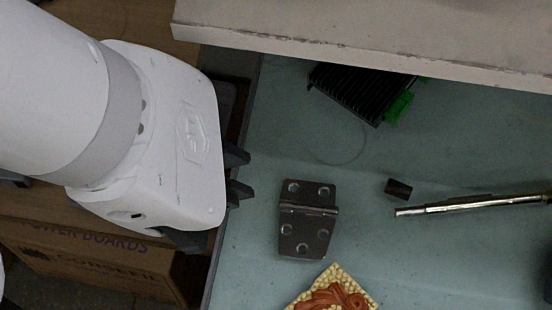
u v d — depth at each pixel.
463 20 0.494
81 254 1.290
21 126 0.342
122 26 0.731
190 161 0.468
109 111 0.383
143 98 0.420
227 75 1.104
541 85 0.486
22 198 1.059
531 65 0.480
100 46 0.395
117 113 0.389
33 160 0.368
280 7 0.502
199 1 0.506
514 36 0.488
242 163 0.581
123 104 0.393
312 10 0.501
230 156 0.560
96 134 0.382
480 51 0.485
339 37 0.493
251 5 0.504
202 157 0.482
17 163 0.367
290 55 0.509
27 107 0.338
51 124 0.354
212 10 0.503
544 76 0.477
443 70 0.491
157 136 0.437
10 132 0.340
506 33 0.489
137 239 1.032
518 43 0.486
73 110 0.362
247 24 0.499
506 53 0.484
